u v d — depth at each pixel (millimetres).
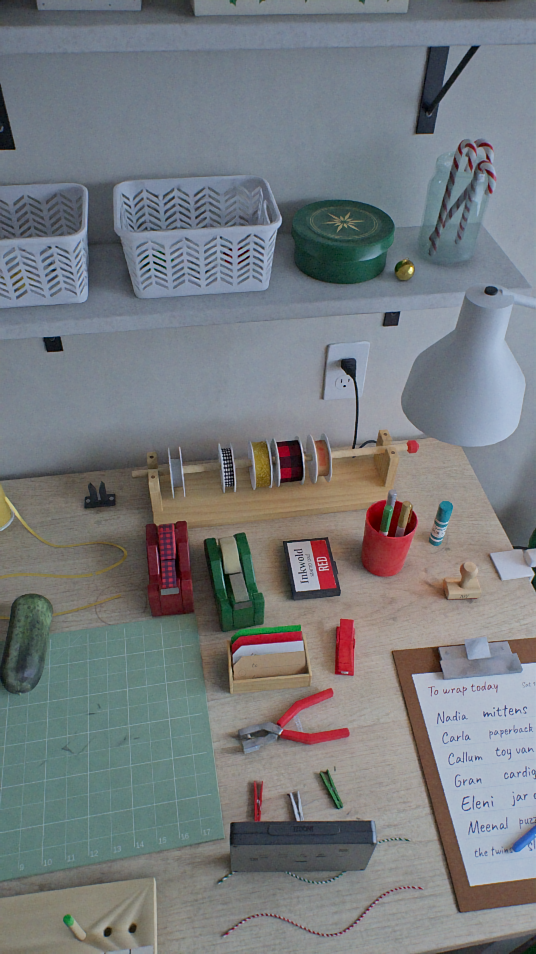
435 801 820
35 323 790
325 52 799
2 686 905
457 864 774
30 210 873
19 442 1144
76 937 699
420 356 772
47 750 849
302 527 1109
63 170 845
